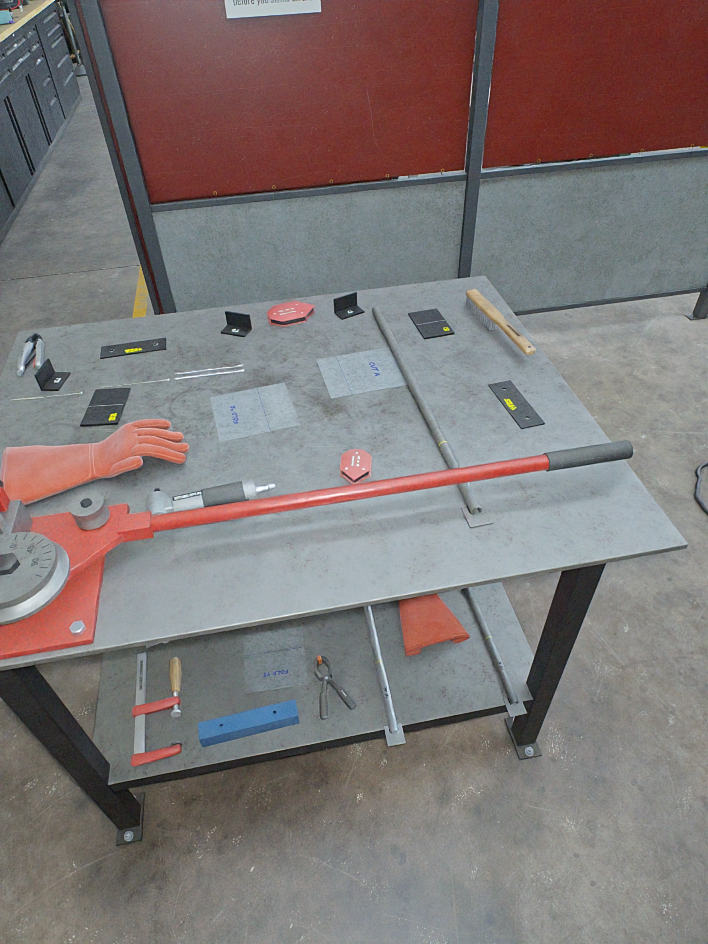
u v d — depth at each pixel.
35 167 5.023
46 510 1.074
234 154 2.237
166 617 0.906
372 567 0.960
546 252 2.732
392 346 1.383
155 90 2.062
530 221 2.620
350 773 1.580
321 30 2.035
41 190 4.832
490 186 2.487
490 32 2.107
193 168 2.243
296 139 2.241
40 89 5.481
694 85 2.370
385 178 2.442
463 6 2.063
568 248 2.738
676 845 1.439
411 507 1.049
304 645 1.557
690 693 1.703
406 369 1.313
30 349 1.438
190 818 1.516
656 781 1.541
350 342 1.435
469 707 1.426
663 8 2.175
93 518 0.950
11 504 0.996
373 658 1.524
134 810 1.476
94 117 6.382
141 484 1.113
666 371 2.803
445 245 2.622
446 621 1.563
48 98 5.685
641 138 2.470
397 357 1.352
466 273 2.703
